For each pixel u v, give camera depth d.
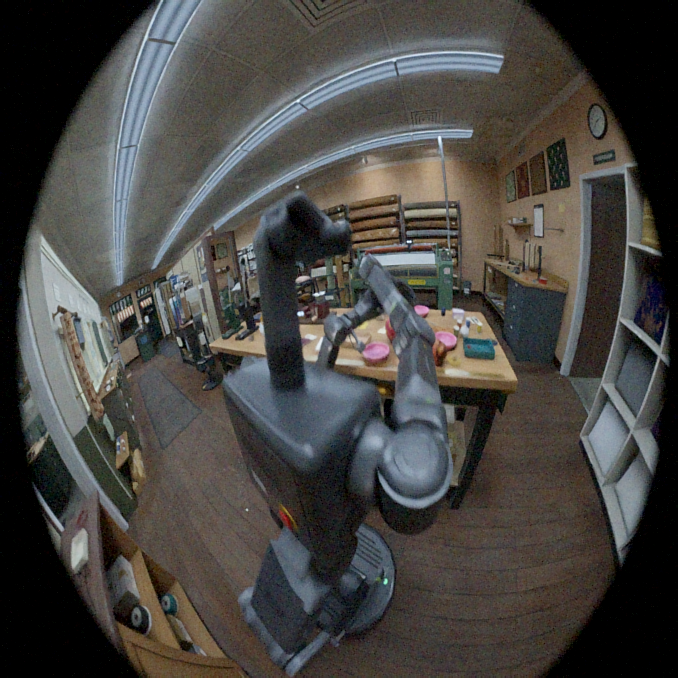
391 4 0.423
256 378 0.324
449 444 1.029
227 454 1.639
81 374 0.604
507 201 2.774
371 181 4.511
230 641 0.414
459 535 0.823
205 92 0.861
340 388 0.283
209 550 0.863
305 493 0.186
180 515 1.030
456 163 3.388
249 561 0.861
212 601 0.580
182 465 1.480
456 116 1.804
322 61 1.035
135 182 1.223
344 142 2.901
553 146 0.871
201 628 0.378
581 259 0.927
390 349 0.898
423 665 0.319
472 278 4.275
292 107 1.583
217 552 0.866
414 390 0.293
